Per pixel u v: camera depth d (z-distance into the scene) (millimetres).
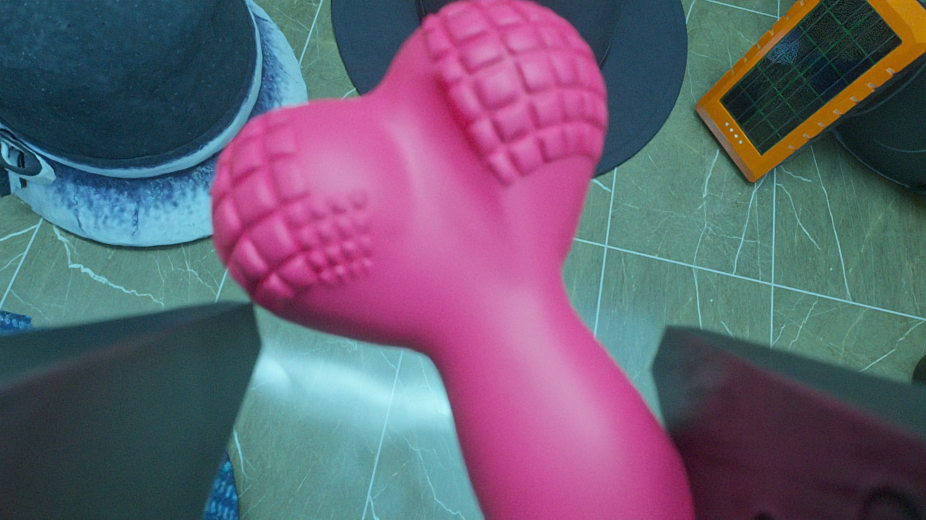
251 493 398
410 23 524
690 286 480
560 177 96
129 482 67
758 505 71
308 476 405
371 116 96
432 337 96
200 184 432
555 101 91
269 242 88
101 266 436
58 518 55
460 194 94
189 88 370
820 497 59
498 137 91
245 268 92
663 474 88
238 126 422
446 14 96
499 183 92
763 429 71
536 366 90
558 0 430
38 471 52
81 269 434
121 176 401
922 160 474
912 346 484
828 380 66
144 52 336
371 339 101
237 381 99
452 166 95
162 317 83
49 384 53
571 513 85
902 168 501
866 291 496
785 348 472
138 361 67
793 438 64
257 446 408
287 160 89
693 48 559
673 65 544
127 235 427
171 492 77
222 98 397
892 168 511
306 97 496
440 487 412
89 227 426
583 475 85
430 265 94
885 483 50
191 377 81
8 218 440
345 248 89
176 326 76
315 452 411
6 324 416
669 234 493
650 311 470
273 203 88
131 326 75
